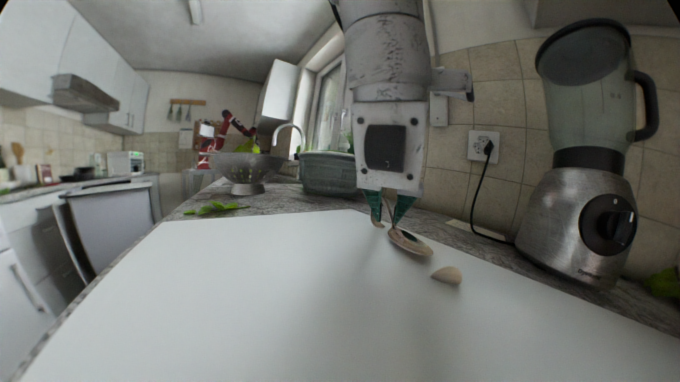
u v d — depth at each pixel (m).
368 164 0.118
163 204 1.266
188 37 0.496
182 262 0.065
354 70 0.082
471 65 0.222
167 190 1.278
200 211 0.159
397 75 0.070
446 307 0.063
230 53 0.923
